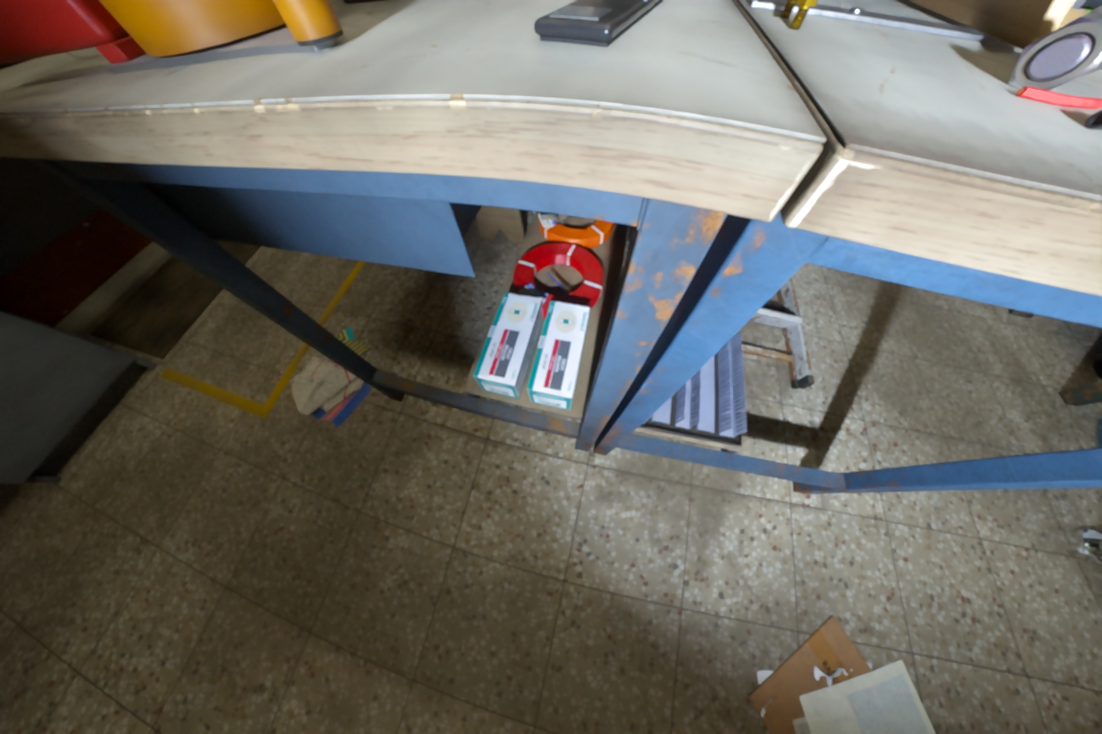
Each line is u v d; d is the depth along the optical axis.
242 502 0.734
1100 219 0.062
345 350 0.620
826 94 0.085
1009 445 0.752
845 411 0.831
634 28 0.122
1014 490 0.691
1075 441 0.746
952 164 0.064
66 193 0.924
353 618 0.612
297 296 1.103
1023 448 0.745
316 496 0.747
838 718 0.499
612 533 0.705
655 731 0.511
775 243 0.130
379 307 1.061
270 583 0.641
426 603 0.632
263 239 0.321
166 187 0.270
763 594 0.621
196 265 0.333
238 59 0.131
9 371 0.633
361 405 0.878
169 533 0.688
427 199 0.165
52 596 0.605
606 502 0.742
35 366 0.674
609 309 0.797
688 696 0.537
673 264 0.161
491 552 0.688
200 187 0.258
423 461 0.798
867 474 0.532
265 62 0.123
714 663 0.563
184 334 1.028
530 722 0.524
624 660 0.574
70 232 0.971
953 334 0.956
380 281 1.123
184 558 0.660
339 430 0.839
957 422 0.795
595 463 0.792
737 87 0.085
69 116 0.117
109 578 0.630
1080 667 0.504
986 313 1.002
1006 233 0.072
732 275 0.156
